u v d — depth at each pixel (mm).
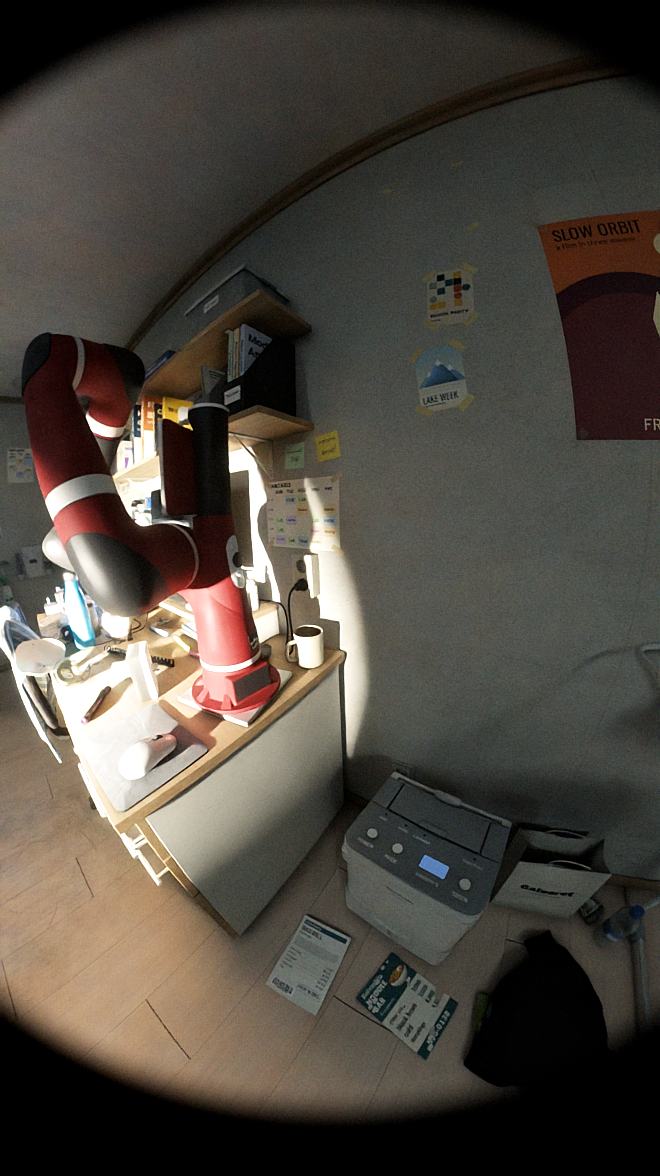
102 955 274
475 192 357
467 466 533
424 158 373
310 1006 262
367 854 385
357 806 883
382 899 383
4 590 1466
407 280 500
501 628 548
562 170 249
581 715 467
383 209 470
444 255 442
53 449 269
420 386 547
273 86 235
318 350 660
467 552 565
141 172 385
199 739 433
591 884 338
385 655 717
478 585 563
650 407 323
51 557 474
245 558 951
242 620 537
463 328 471
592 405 381
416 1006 250
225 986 286
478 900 273
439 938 299
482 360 469
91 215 460
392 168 419
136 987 231
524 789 551
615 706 424
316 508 751
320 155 441
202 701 512
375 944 410
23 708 1152
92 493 301
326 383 667
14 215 327
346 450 674
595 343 348
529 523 488
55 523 285
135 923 385
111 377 381
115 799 278
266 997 275
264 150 409
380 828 438
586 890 343
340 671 811
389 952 386
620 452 371
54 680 536
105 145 269
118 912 399
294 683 625
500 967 300
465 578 576
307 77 221
